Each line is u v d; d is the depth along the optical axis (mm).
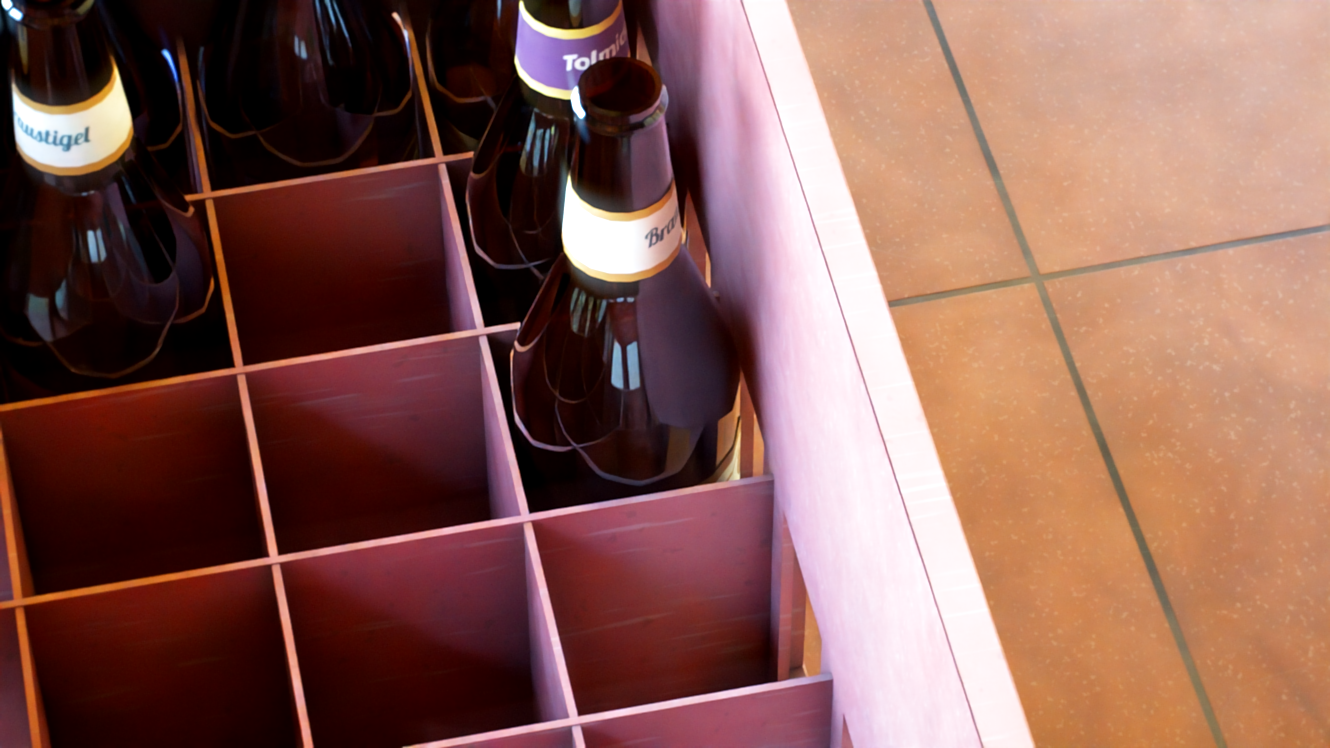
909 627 1024
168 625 1203
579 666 1267
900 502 1007
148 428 1253
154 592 1189
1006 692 962
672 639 1267
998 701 960
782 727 1175
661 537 1223
